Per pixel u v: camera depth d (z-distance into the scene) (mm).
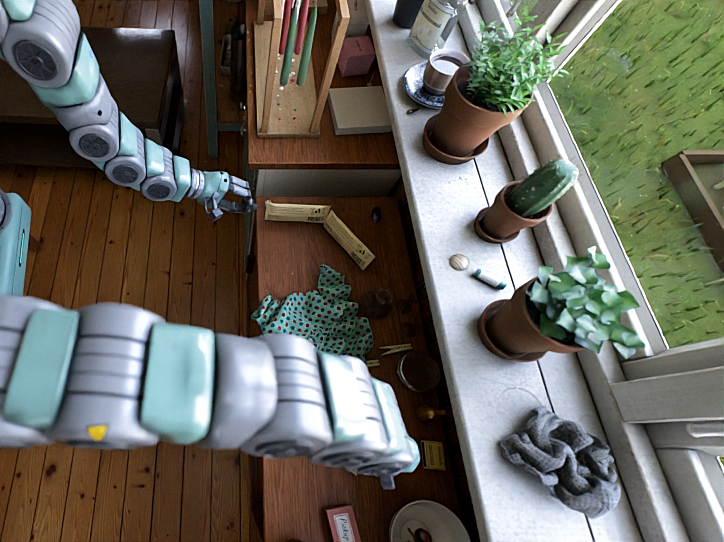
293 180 978
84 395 225
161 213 1823
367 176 960
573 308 429
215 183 727
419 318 820
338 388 294
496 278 581
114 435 220
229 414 246
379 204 936
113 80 1545
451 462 736
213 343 279
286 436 254
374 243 893
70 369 237
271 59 755
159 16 2403
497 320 526
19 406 217
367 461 317
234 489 1359
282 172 950
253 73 1035
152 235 1775
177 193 712
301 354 291
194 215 1816
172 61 1801
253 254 1190
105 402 224
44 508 1343
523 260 609
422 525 665
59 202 1854
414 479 699
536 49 563
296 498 689
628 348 413
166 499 1349
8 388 227
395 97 752
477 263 608
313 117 897
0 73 1570
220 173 729
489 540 463
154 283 1679
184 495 1353
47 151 1770
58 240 1771
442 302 582
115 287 1673
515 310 477
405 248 887
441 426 734
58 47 420
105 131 545
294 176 963
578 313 430
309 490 694
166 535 1307
